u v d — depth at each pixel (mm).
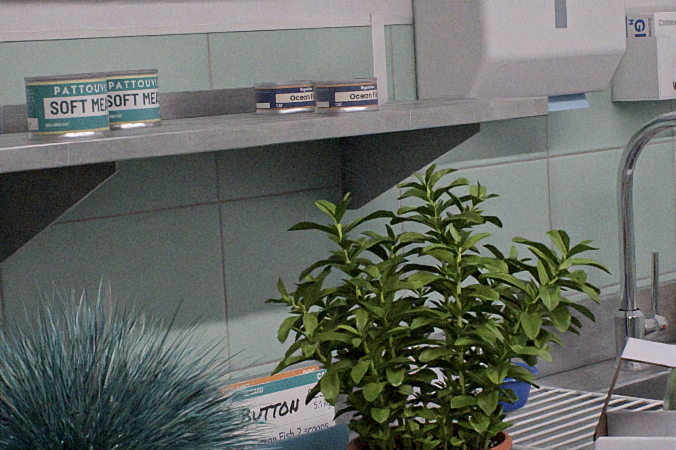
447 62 2121
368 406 1539
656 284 2399
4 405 1279
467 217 1471
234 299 1973
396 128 1769
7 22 1747
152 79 1696
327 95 1782
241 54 1967
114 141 1518
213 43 1938
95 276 1835
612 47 2243
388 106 1903
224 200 1957
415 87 2172
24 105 1757
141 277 1878
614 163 2468
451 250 1448
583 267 2426
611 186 2465
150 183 1882
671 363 1603
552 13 2154
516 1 2105
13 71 1754
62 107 1523
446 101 1959
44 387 1224
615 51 2251
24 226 1685
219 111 1940
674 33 2436
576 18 2188
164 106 1884
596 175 2440
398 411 1494
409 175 2001
